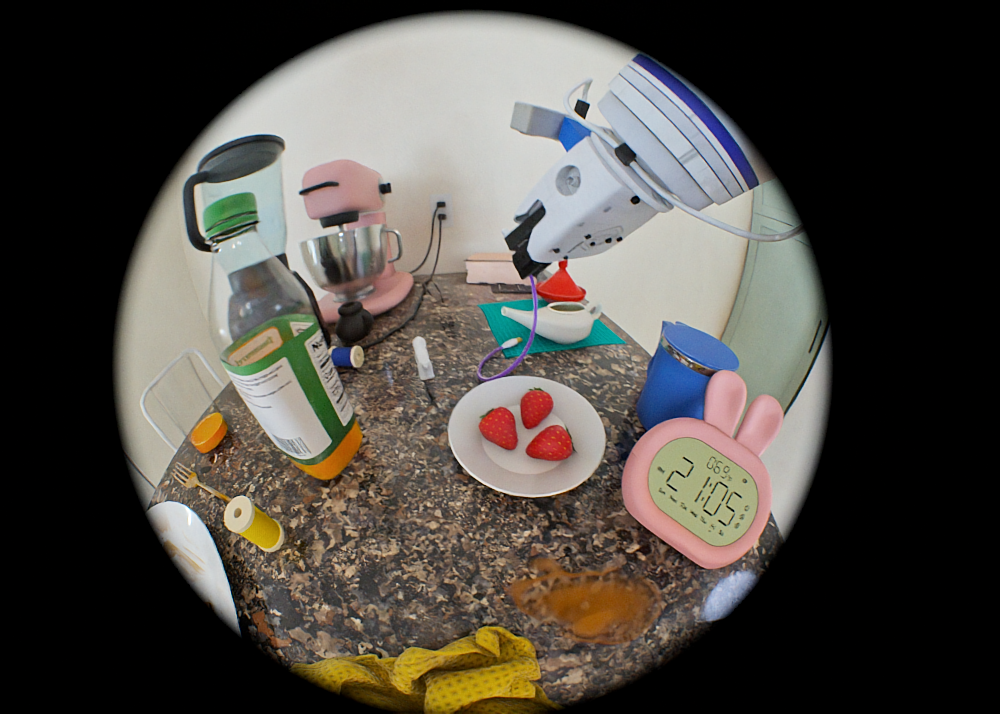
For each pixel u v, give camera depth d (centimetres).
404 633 9.2
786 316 53.3
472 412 24.3
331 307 47.7
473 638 8.0
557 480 17.4
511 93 45.8
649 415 21.1
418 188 64.3
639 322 95.9
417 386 30.2
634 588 10.2
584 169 10.6
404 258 77.3
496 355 35.4
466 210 69.6
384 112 47.5
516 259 25.0
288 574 11.1
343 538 14.7
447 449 22.3
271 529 12.7
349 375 32.7
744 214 59.6
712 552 8.1
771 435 9.1
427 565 13.5
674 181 7.5
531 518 16.3
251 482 17.4
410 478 19.7
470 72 40.6
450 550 14.5
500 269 62.5
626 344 36.9
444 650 6.5
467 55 35.8
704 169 5.7
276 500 16.4
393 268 68.6
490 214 70.6
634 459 14.8
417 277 76.8
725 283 83.1
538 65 37.8
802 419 38.4
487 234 74.5
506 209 69.8
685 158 5.9
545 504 17.2
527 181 64.4
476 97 46.8
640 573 11.0
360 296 50.7
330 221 40.2
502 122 52.5
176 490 13.2
